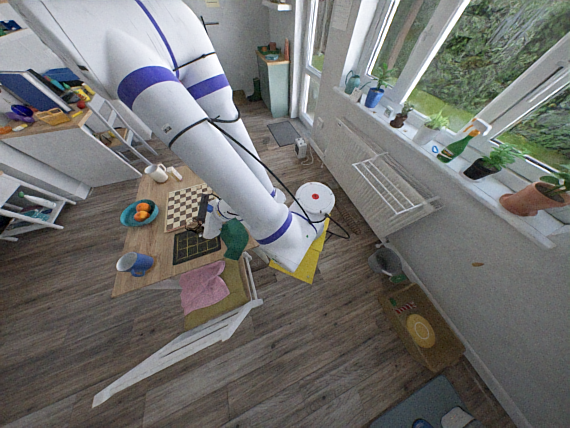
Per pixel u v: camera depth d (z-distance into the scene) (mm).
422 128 892
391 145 1117
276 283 1283
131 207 797
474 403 924
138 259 609
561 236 573
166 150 2280
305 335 1095
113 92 248
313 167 2097
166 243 738
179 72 308
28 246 1443
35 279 1285
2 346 1049
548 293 640
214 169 319
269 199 414
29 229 1438
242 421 878
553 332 658
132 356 1027
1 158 1258
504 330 813
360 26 1126
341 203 1677
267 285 1274
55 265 1349
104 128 2122
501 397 907
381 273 1335
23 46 1637
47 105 1372
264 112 2975
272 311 1174
